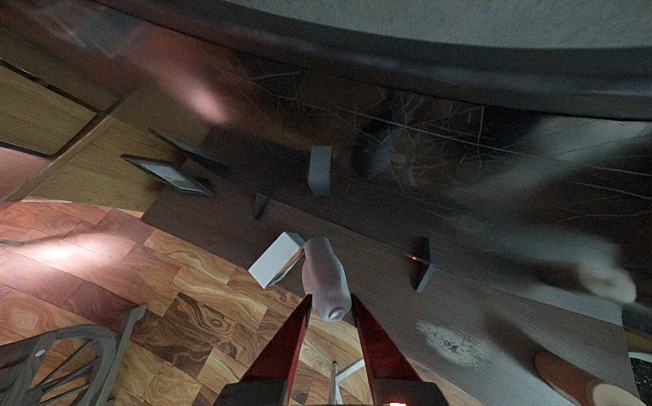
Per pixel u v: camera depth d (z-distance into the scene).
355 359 0.999
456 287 0.572
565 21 0.183
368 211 0.260
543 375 0.493
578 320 0.534
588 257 0.139
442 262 0.425
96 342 1.000
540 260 0.177
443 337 0.536
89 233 1.380
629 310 0.214
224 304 1.143
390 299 0.575
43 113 0.604
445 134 0.081
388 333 0.547
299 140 0.141
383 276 0.597
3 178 0.617
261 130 0.152
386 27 0.224
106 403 1.029
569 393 0.452
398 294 0.577
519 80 0.057
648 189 0.076
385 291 0.583
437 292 0.571
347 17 0.230
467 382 0.505
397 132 0.091
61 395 0.916
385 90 0.073
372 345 0.100
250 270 0.489
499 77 0.058
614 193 0.082
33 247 1.377
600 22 0.180
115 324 1.169
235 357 1.052
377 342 0.102
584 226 0.108
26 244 1.388
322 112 0.100
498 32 0.198
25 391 0.822
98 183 0.725
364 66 0.068
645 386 0.750
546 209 0.105
